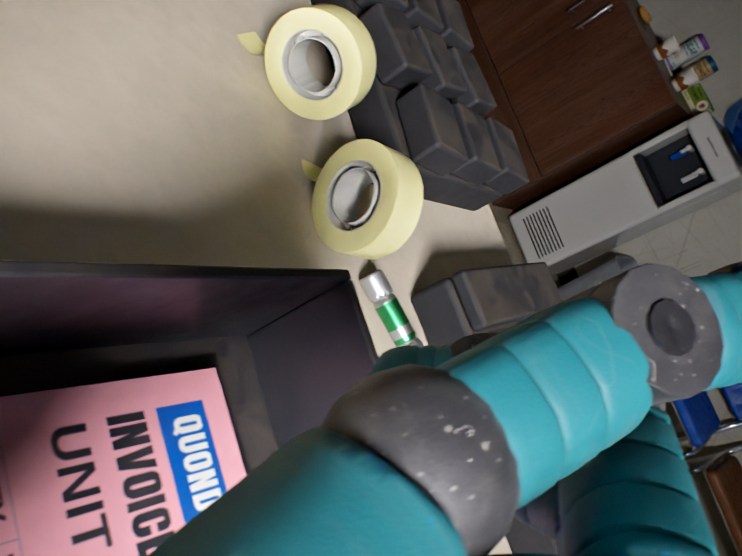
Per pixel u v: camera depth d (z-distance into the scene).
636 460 0.085
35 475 0.176
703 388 0.080
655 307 0.080
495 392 0.070
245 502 0.060
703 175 2.833
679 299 0.083
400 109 0.387
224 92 0.322
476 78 0.454
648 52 2.767
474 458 0.065
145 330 0.211
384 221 0.302
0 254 0.206
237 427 0.241
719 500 2.527
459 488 0.063
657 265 0.083
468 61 0.456
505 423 0.069
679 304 0.082
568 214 3.079
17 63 0.239
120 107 0.268
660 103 2.738
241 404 0.246
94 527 0.182
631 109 2.808
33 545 0.169
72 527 0.178
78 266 0.155
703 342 0.082
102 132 0.256
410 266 0.385
